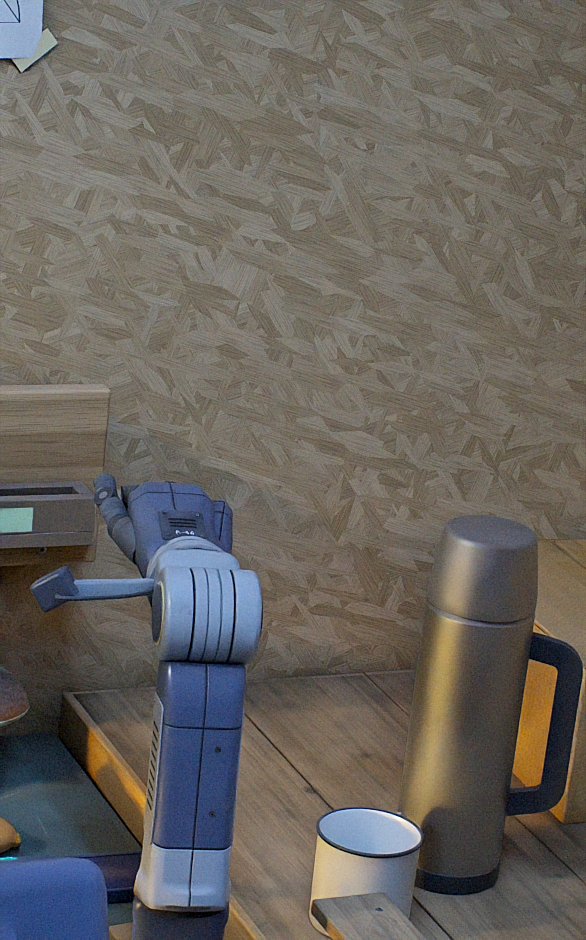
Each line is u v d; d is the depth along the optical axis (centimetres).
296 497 245.5
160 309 233.6
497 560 203.5
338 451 245.6
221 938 183.0
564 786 212.0
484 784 209.2
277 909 206.1
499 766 209.5
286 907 206.6
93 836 223.6
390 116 236.3
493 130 240.9
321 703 246.2
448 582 205.1
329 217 237.2
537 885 215.1
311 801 225.5
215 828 178.9
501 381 250.2
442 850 210.7
